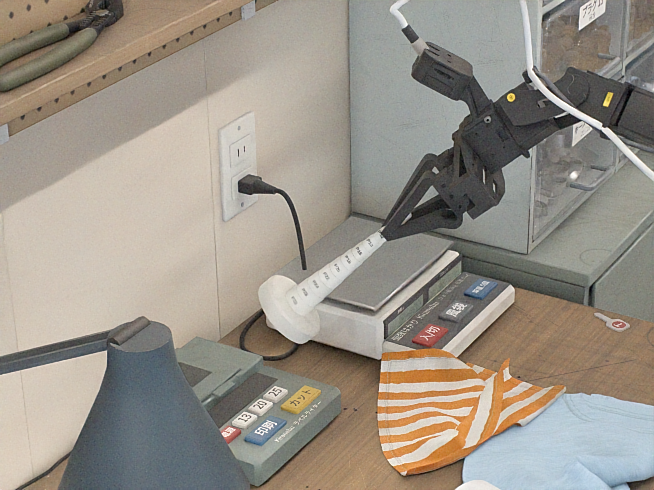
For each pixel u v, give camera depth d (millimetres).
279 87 1979
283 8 1946
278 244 2063
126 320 1808
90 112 1668
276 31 1944
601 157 2290
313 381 1794
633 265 2169
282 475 1702
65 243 1681
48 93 1409
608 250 2090
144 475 1198
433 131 2080
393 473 1702
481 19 1977
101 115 1685
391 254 1989
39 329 1676
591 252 2086
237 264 1987
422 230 1419
